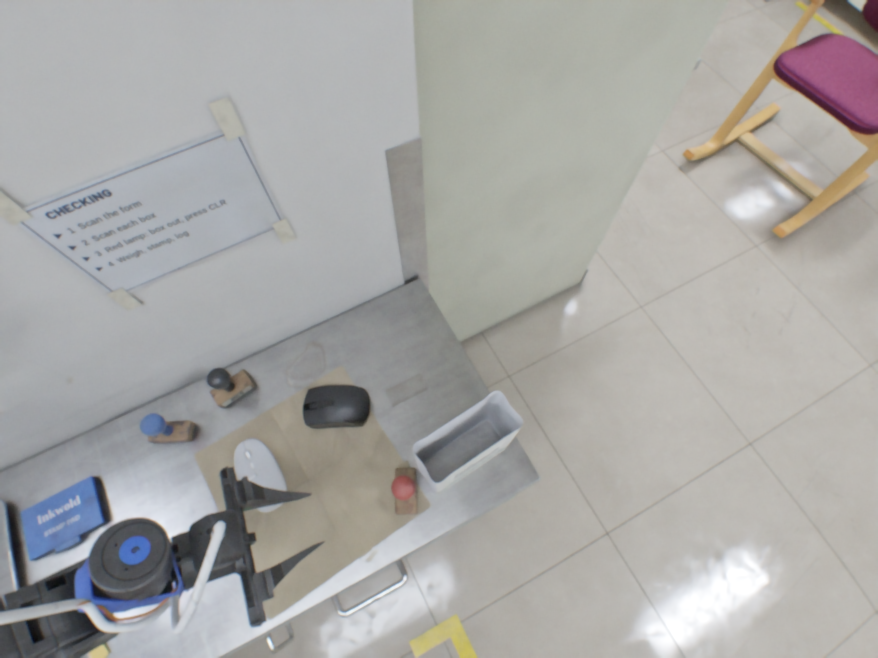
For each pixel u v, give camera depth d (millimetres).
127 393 683
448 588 1389
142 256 484
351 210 585
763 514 1445
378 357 744
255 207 503
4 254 410
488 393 714
